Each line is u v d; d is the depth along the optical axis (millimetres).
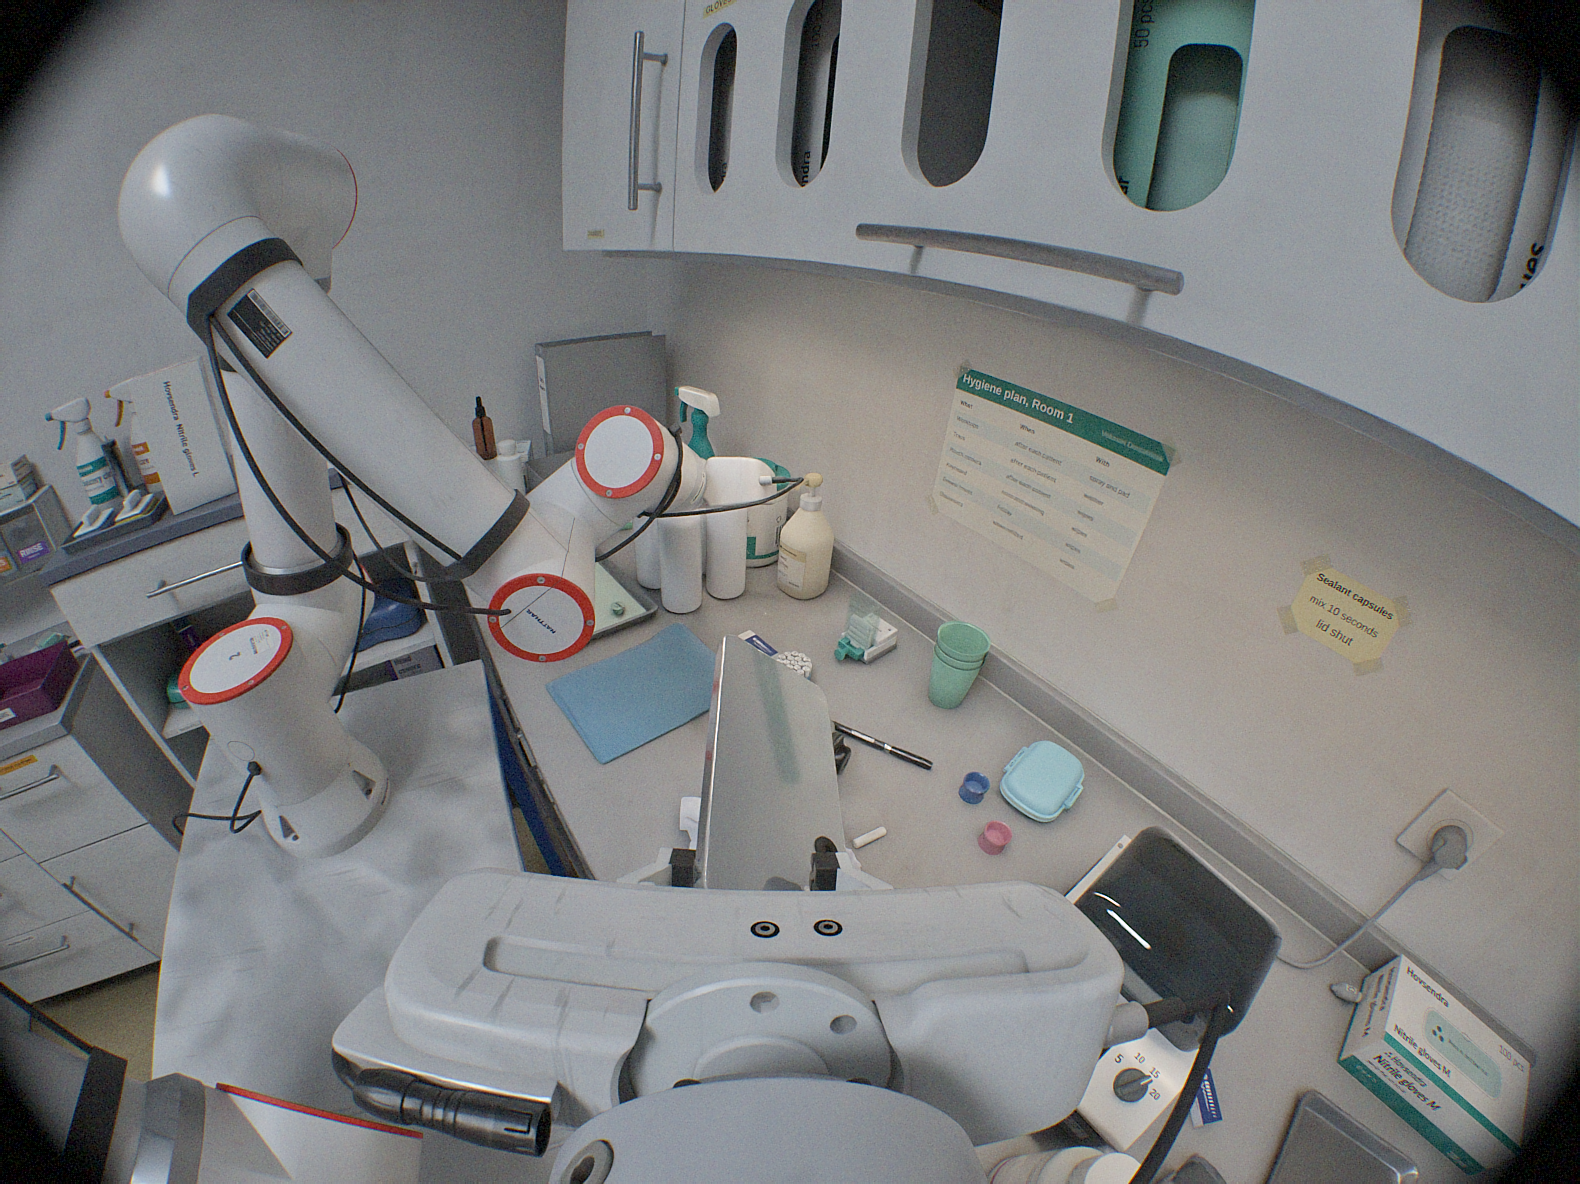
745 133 399
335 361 258
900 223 322
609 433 443
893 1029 101
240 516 695
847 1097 65
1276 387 225
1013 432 653
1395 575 347
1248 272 181
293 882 393
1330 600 404
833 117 326
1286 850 479
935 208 297
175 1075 117
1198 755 560
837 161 340
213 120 177
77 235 441
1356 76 106
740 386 1095
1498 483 143
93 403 599
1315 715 436
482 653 861
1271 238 167
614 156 586
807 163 412
